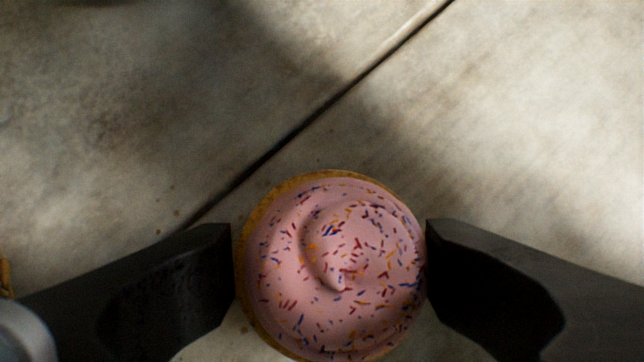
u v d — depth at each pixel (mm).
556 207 163
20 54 179
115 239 164
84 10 182
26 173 170
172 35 180
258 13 181
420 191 165
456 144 169
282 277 110
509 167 167
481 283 102
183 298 107
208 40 179
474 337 106
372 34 178
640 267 159
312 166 168
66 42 179
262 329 126
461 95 172
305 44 178
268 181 167
